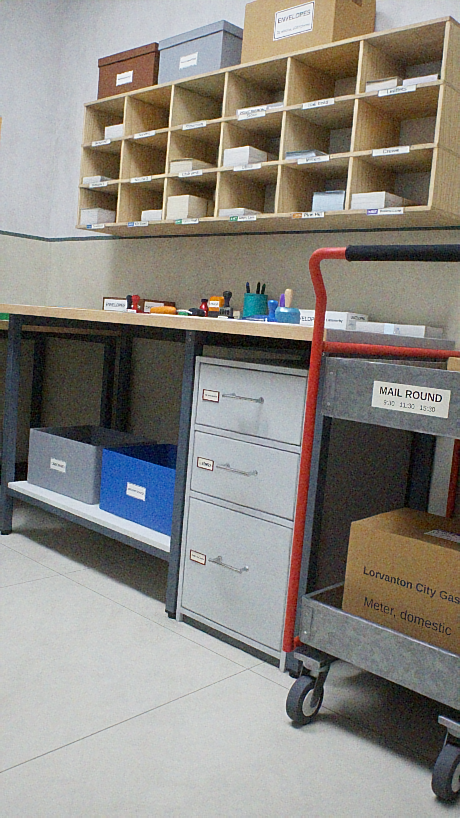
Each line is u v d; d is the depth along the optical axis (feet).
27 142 10.767
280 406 5.774
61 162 10.995
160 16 9.416
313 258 4.657
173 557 6.657
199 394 6.390
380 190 6.950
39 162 10.958
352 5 6.871
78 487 8.069
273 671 5.836
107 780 4.259
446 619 4.614
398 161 6.587
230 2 8.573
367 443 6.251
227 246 8.702
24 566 7.748
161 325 6.471
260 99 7.980
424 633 4.717
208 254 8.920
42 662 5.650
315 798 4.252
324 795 4.287
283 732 4.946
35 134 10.843
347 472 6.085
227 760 4.566
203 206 8.211
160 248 9.513
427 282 6.942
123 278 10.044
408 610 4.788
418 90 6.148
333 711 5.280
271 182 8.042
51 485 8.401
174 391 9.394
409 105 6.568
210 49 7.793
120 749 4.586
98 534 9.123
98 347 10.464
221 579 6.262
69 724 4.818
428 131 6.861
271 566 5.876
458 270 6.725
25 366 11.272
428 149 6.079
